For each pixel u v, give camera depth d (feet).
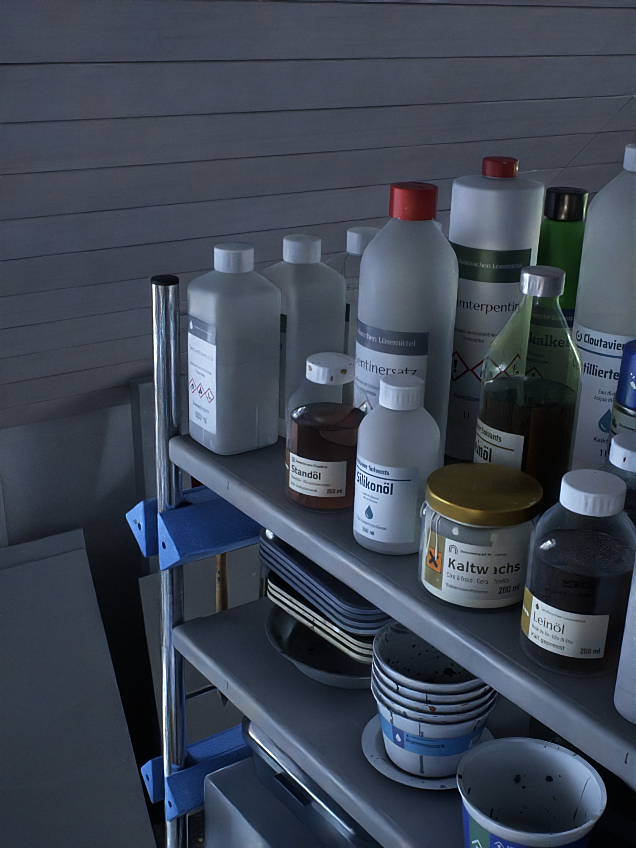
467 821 2.584
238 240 6.903
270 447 3.303
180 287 7.158
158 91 5.237
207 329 3.121
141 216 6.183
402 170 6.962
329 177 6.660
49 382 7.638
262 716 3.202
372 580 2.617
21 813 7.772
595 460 3.022
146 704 9.663
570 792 2.715
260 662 3.423
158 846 8.347
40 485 8.363
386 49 5.696
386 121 6.342
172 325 3.242
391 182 7.047
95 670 8.187
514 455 2.640
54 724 7.975
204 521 3.458
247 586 8.746
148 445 8.226
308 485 2.877
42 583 8.059
